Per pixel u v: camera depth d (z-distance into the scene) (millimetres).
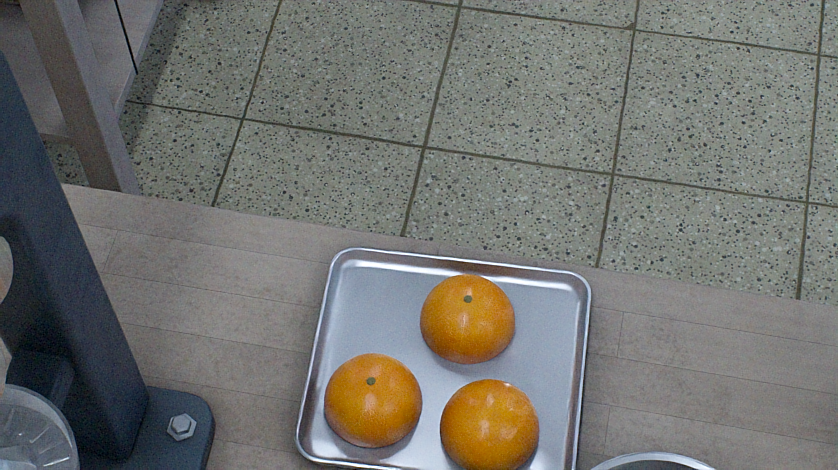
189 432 1063
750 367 1106
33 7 1801
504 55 2422
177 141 2338
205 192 2285
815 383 1099
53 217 829
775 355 1111
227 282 1153
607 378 1103
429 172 2299
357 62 2419
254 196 2279
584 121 2347
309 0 2492
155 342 1125
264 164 2312
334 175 2298
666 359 1111
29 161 783
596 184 2282
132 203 1194
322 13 2476
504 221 2248
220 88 2394
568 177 2289
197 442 1060
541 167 2300
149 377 1109
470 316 1090
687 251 2214
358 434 1061
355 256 1154
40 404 879
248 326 1131
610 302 1138
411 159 2312
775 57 2410
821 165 2294
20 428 882
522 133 2336
